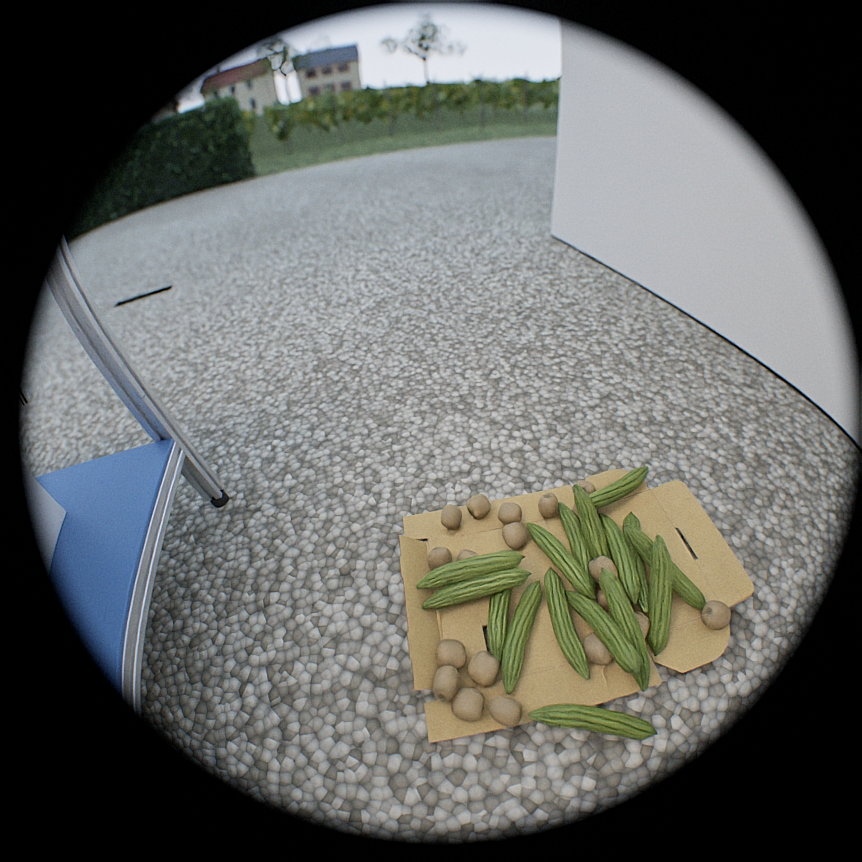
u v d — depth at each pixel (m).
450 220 2.440
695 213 1.152
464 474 0.880
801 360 0.944
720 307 1.178
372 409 1.082
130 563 0.498
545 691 0.537
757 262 0.995
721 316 1.185
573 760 0.472
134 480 0.621
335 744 0.512
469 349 1.270
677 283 1.329
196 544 0.793
